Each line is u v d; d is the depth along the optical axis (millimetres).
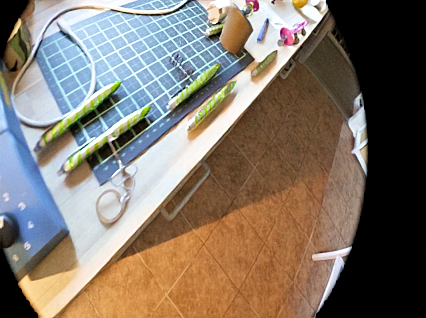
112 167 202
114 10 307
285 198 1313
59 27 258
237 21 284
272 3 497
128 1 331
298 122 1677
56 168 190
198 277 985
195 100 267
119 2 324
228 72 309
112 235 179
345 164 1654
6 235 110
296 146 1547
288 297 1038
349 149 1774
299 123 1676
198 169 1237
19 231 126
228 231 1123
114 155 208
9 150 130
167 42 302
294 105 1761
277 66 361
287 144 1527
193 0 378
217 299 960
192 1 375
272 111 1636
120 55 268
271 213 1239
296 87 1897
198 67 296
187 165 228
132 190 201
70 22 277
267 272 1076
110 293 860
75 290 153
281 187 1342
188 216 1103
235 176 1284
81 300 814
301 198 1349
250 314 960
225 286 996
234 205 1199
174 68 282
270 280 1060
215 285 987
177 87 269
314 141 1639
